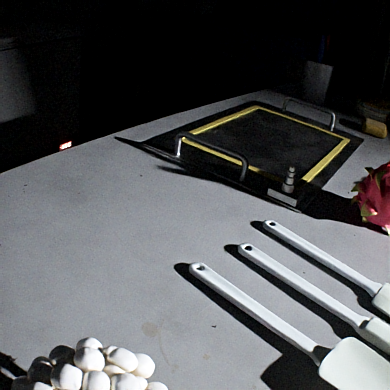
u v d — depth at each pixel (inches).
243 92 110.16
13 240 16.08
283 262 17.06
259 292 15.30
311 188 22.96
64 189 20.12
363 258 17.80
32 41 72.23
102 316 13.33
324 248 18.23
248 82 107.95
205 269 15.75
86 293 14.17
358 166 27.17
